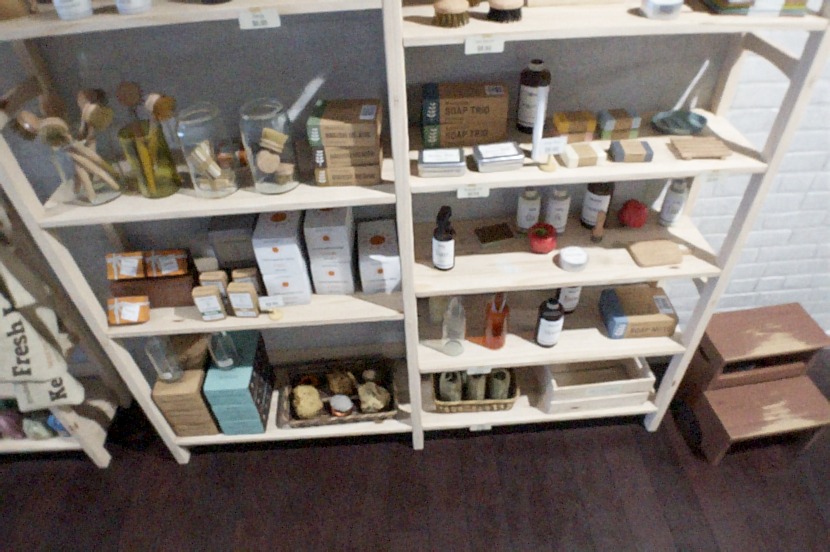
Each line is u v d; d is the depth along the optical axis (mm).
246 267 1482
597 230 1477
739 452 1827
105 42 1222
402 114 1058
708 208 1640
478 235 1499
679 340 1632
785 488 1719
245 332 1819
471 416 1830
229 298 1402
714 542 1607
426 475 1827
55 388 1552
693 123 1327
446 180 1184
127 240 1582
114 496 1807
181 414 1716
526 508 1724
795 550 1571
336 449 1916
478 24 996
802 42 1304
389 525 1704
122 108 1332
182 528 1717
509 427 1952
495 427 1955
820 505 1668
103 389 1970
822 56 1012
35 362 1467
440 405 1787
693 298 1908
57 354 1552
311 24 1226
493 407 1810
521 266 1440
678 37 1284
